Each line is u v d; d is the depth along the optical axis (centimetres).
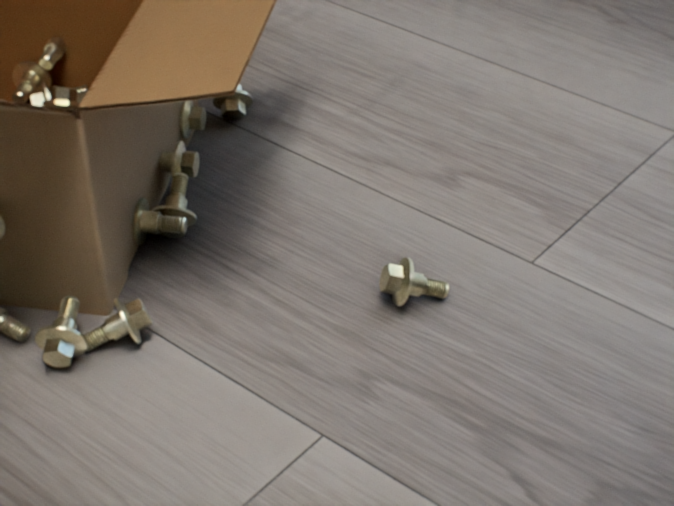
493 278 88.4
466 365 81.3
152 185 92.6
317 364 81.4
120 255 86.3
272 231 92.9
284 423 77.2
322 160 100.4
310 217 94.3
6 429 76.8
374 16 120.3
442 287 85.8
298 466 74.4
